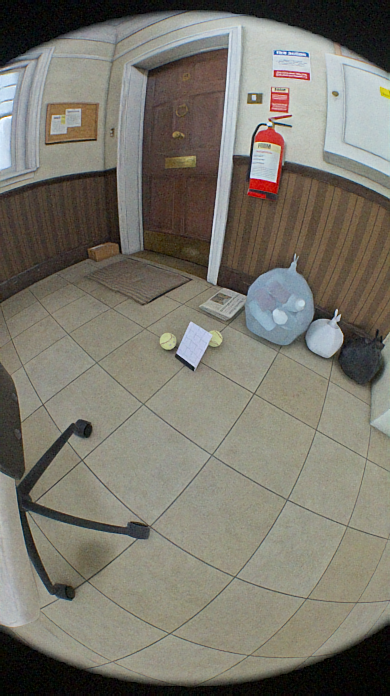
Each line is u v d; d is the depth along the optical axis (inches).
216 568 12.08
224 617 6.41
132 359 32.85
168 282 51.90
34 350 32.52
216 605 8.02
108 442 22.59
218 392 29.30
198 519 16.68
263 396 29.04
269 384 30.69
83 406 25.81
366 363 27.63
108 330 37.70
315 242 31.52
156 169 46.72
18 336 35.02
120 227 61.76
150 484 19.41
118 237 67.05
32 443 20.27
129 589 9.17
